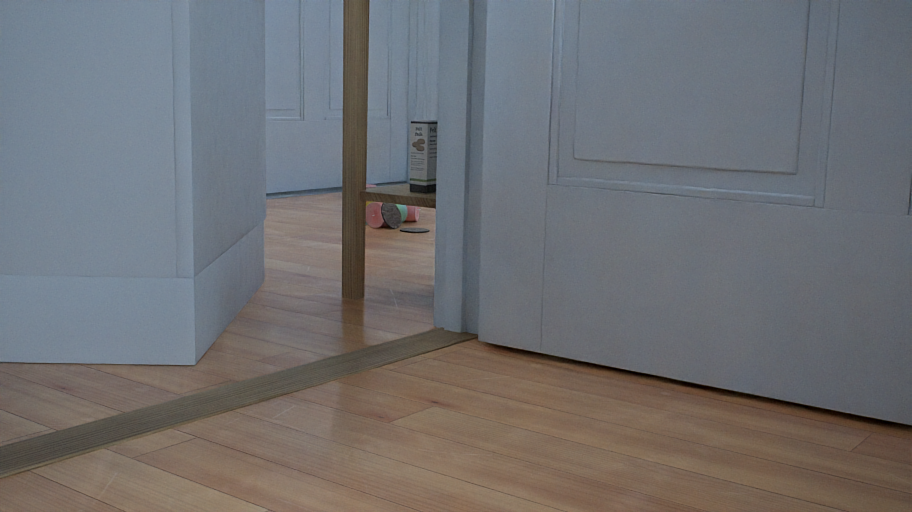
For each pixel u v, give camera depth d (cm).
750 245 124.7
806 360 122.3
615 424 116.7
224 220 154.4
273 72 336.7
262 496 94.2
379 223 269.4
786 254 122.2
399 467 102.1
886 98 113.7
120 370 133.6
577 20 135.5
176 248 134.0
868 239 116.6
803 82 119.3
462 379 133.2
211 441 108.2
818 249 120.0
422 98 387.6
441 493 95.9
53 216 132.9
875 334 117.3
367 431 112.4
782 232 122.2
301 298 180.5
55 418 114.3
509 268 145.4
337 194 349.0
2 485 95.3
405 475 100.1
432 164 176.3
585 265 138.2
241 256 169.3
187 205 133.1
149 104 131.0
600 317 137.8
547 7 137.0
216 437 109.4
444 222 157.9
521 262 144.1
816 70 118.5
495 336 148.1
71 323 135.2
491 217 146.2
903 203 114.0
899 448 111.0
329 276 201.5
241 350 144.9
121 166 132.1
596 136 135.3
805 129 120.0
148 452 104.6
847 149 116.8
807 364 122.3
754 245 124.4
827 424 118.5
